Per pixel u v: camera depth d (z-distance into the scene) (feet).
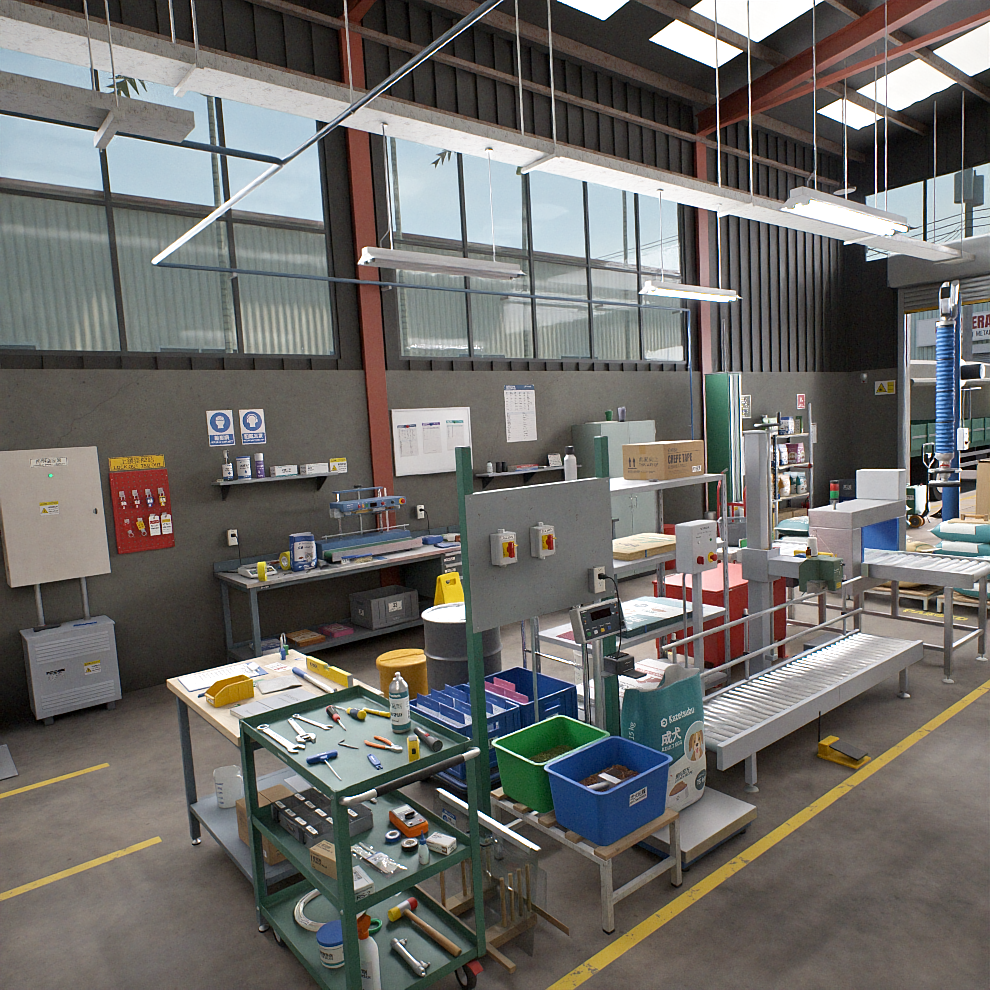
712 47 27.153
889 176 37.933
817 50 27.177
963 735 13.423
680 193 21.202
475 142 16.550
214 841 11.278
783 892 9.335
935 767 12.307
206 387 19.200
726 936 8.607
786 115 33.130
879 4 25.777
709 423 31.400
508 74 25.047
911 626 20.146
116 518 17.950
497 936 8.632
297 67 20.451
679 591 17.024
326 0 20.886
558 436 27.103
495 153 17.286
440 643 14.129
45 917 9.668
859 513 17.010
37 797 13.041
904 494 18.453
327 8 20.916
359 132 21.460
